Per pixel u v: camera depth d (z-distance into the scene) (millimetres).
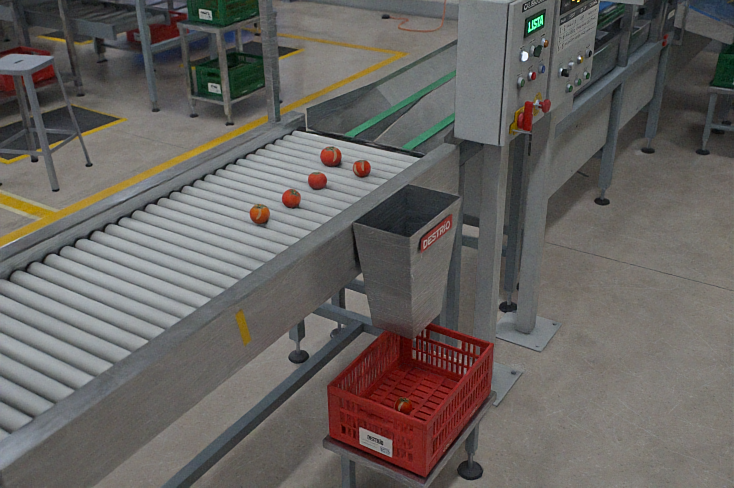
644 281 3484
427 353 2438
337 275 1952
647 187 4315
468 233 3897
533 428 2686
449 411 2131
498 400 2801
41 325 1663
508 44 2164
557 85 2545
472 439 2434
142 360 1476
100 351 1578
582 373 2937
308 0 8443
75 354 1562
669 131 5022
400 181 2147
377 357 2346
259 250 1908
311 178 2186
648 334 3142
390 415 2056
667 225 3931
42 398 1459
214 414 2776
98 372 1522
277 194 2180
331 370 2977
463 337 2334
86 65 6521
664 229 3896
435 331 2382
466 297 3397
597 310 3294
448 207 2006
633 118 5236
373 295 2058
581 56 2640
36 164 4741
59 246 1935
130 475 2533
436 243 2011
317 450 2612
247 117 5390
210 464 2208
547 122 2728
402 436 2069
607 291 3419
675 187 4308
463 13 2195
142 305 1709
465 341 2336
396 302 2024
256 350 1743
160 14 5854
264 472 2532
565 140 3452
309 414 2766
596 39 3766
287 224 2052
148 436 1516
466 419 2250
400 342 2456
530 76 2311
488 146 2463
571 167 3622
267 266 1766
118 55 6767
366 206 2019
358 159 2383
